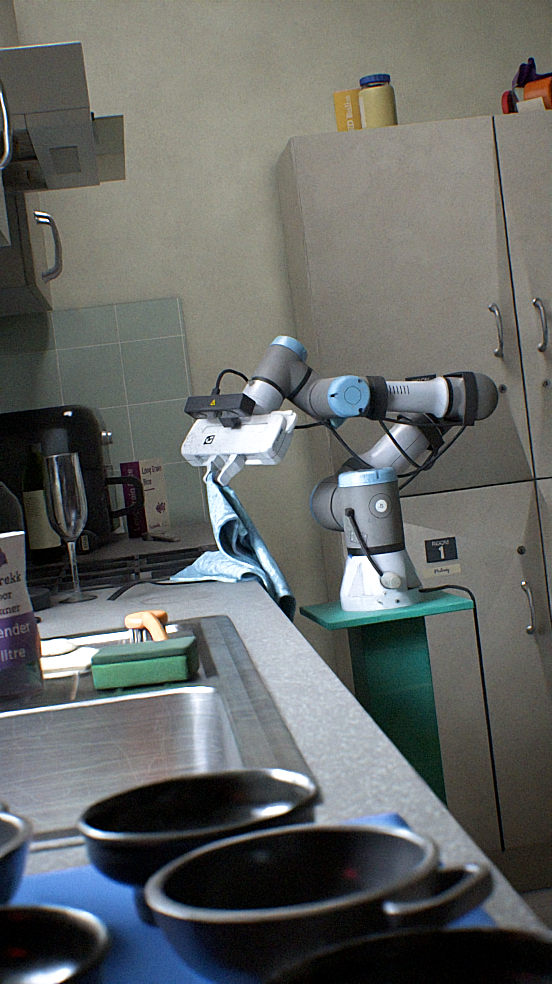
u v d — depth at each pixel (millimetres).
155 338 3602
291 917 548
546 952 502
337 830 658
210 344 3624
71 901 773
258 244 3629
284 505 3657
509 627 3357
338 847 658
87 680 1502
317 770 992
